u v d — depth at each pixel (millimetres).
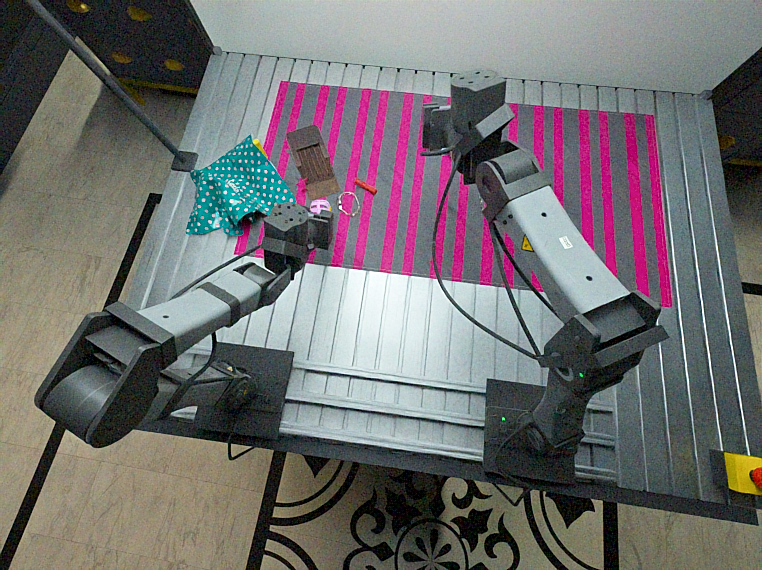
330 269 817
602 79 936
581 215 846
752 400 723
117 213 1885
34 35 2024
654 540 1427
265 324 782
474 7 801
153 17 1502
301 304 794
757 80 1037
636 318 340
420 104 947
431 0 798
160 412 413
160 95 2107
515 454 676
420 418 722
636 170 879
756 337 1651
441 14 826
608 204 854
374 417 723
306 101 955
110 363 337
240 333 777
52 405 323
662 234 829
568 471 667
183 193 880
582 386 366
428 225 845
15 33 1945
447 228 841
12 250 1831
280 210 524
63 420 322
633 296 340
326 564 1418
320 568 1415
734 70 867
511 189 387
